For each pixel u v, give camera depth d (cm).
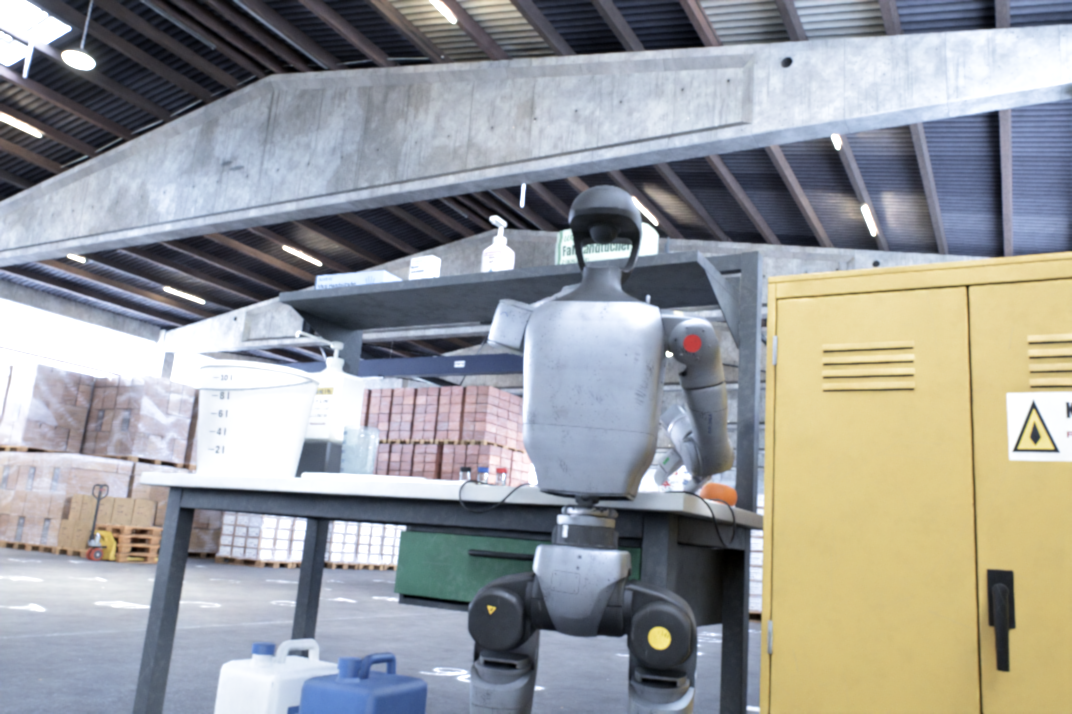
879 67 1111.6
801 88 1157.3
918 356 133.9
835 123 1132.1
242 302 2919.9
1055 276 127.3
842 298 141.6
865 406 136.1
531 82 1404.9
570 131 1344.6
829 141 1509.3
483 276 193.3
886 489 131.8
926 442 130.6
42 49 1596.6
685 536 145.0
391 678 190.4
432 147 1478.1
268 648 194.5
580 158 1305.6
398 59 1572.9
